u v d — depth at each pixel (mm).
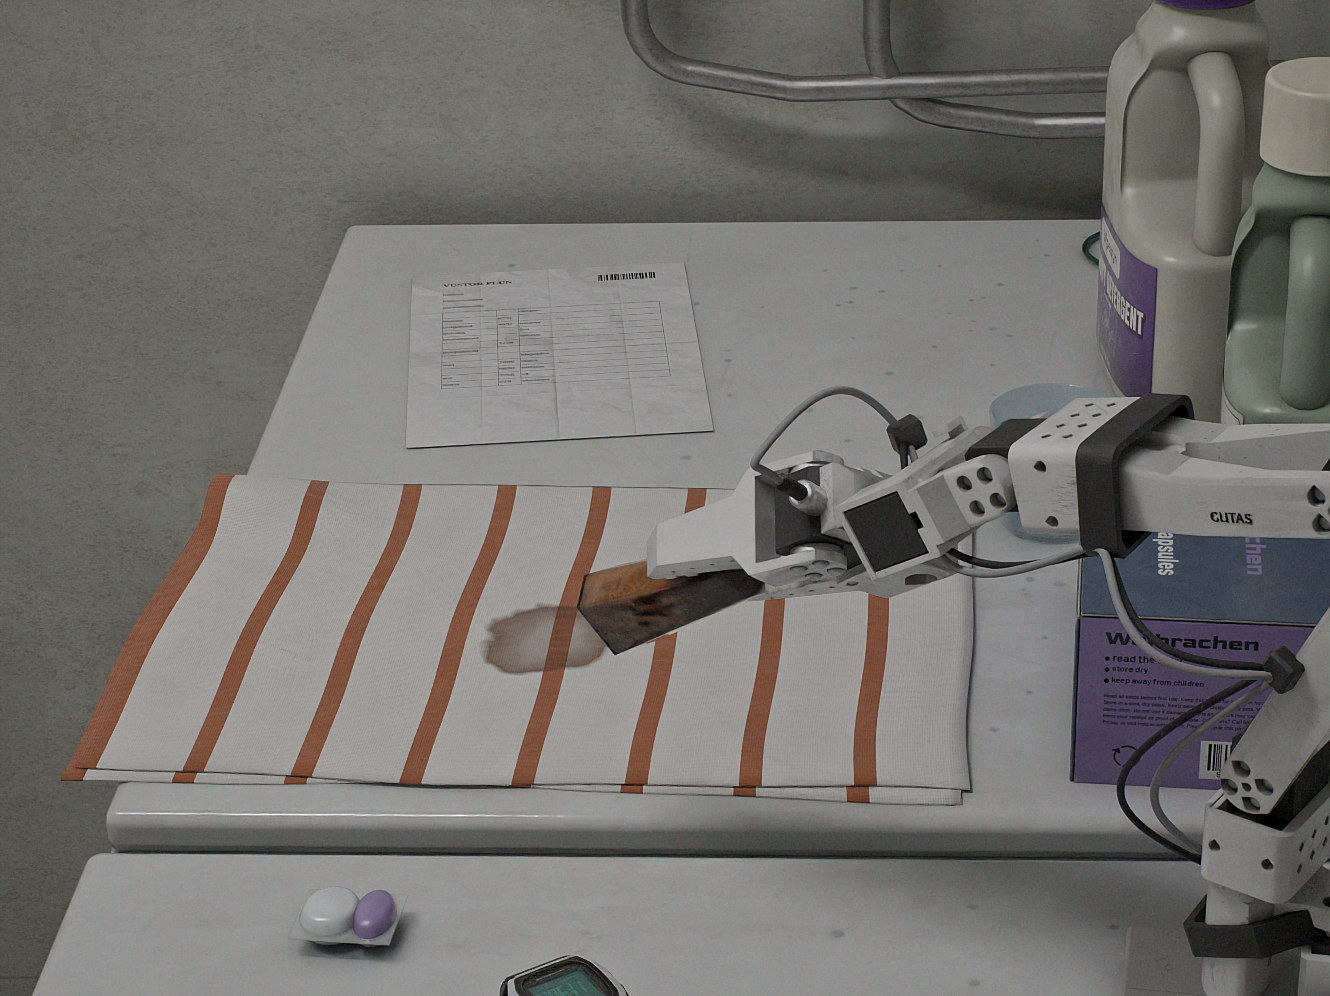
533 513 1490
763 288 1745
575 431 1577
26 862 2156
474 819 1249
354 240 1835
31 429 1985
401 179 1882
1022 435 1021
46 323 1946
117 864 1224
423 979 1146
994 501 1013
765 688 1329
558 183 1877
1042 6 1802
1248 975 1031
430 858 1220
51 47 1854
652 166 1867
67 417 1979
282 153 1879
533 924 1176
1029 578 1417
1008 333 1676
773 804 1248
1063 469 985
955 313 1703
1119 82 1536
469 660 1360
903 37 1817
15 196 1904
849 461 1537
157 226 1908
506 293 1748
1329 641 947
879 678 1332
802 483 1056
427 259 1803
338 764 1281
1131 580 1238
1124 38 1808
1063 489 988
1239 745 986
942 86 1785
